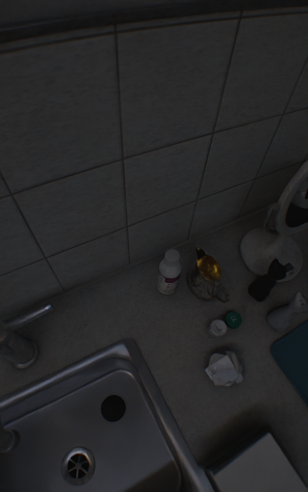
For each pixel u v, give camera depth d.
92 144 0.331
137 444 0.537
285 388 0.491
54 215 0.392
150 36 0.263
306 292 0.600
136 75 0.289
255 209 0.706
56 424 0.548
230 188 0.566
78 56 0.247
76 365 0.496
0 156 0.286
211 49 0.304
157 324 0.548
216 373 0.479
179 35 0.275
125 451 0.529
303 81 0.416
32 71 0.239
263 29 0.313
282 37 0.334
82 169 0.353
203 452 0.433
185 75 0.316
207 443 0.440
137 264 0.619
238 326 0.541
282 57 0.360
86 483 0.496
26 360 0.478
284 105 0.441
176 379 0.494
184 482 0.480
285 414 0.468
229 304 0.577
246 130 0.446
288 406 0.475
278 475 0.363
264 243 0.641
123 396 0.584
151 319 0.553
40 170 0.324
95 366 0.504
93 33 0.238
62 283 0.541
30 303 0.541
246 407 0.472
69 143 0.315
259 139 0.482
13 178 0.314
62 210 0.392
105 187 0.398
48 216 0.388
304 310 0.466
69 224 0.421
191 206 0.549
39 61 0.235
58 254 0.465
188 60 0.302
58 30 0.222
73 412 0.562
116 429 0.549
